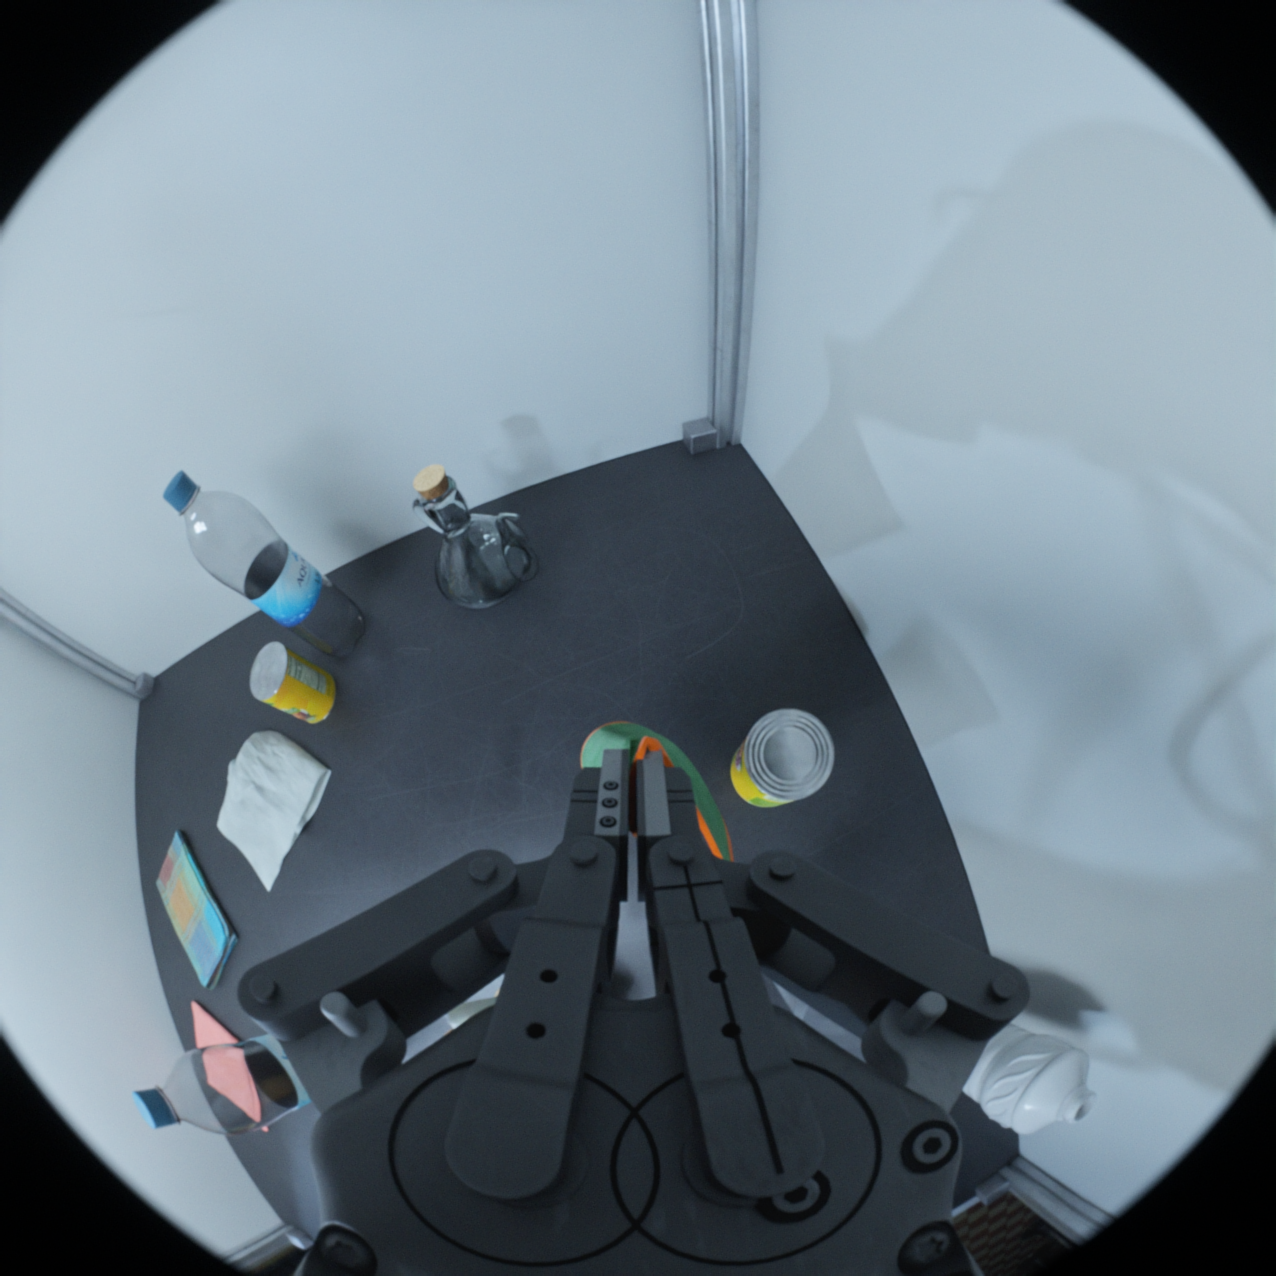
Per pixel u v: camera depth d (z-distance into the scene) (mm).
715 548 553
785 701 465
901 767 419
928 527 319
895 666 436
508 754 464
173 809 441
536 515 600
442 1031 325
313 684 467
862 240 226
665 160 269
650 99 201
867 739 437
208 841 420
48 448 145
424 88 134
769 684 474
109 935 224
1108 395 116
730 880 77
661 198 310
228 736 495
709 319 462
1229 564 70
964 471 255
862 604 468
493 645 521
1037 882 243
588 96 189
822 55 103
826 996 58
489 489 603
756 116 206
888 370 284
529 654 513
